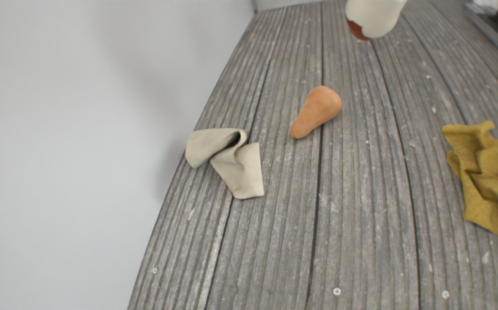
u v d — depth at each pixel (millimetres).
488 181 263
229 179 420
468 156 309
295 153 438
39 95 217
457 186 308
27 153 204
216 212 406
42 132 224
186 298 321
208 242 374
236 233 372
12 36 170
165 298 327
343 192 365
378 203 337
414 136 387
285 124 490
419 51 530
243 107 561
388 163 372
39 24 200
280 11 913
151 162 424
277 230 357
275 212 377
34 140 214
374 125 427
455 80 438
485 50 471
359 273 285
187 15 517
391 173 360
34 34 197
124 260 341
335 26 710
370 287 269
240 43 797
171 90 480
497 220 243
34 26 194
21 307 164
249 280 319
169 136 476
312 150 432
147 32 398
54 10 216
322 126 460
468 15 583
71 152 266
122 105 356
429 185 326
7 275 160
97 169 309
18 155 193
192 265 354
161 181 449
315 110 426
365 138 415
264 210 384
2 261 158
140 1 368
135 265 362
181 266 357
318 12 817
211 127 548
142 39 388
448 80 443
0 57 161
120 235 341
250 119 528
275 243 345
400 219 311
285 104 527
